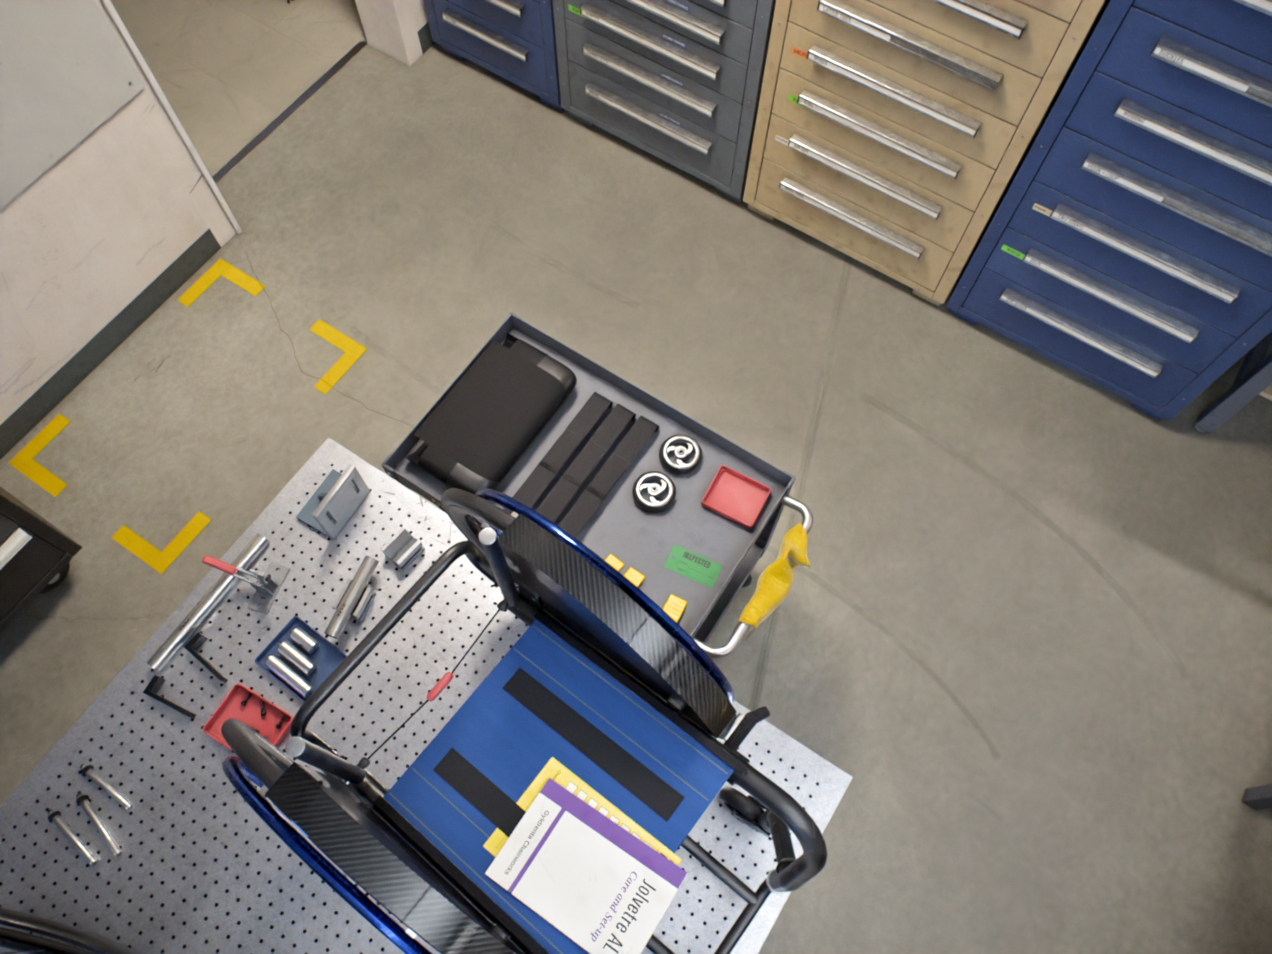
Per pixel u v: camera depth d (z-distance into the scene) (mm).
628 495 2205
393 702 1730
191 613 1765
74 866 1609
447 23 3358
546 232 3211
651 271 3151
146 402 2922
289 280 3116
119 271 2855
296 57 3527
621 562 2133
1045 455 2891
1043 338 2908
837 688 2590
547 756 1270
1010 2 2135
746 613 2031
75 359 2882
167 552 2721
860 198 2882
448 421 2198
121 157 2655
